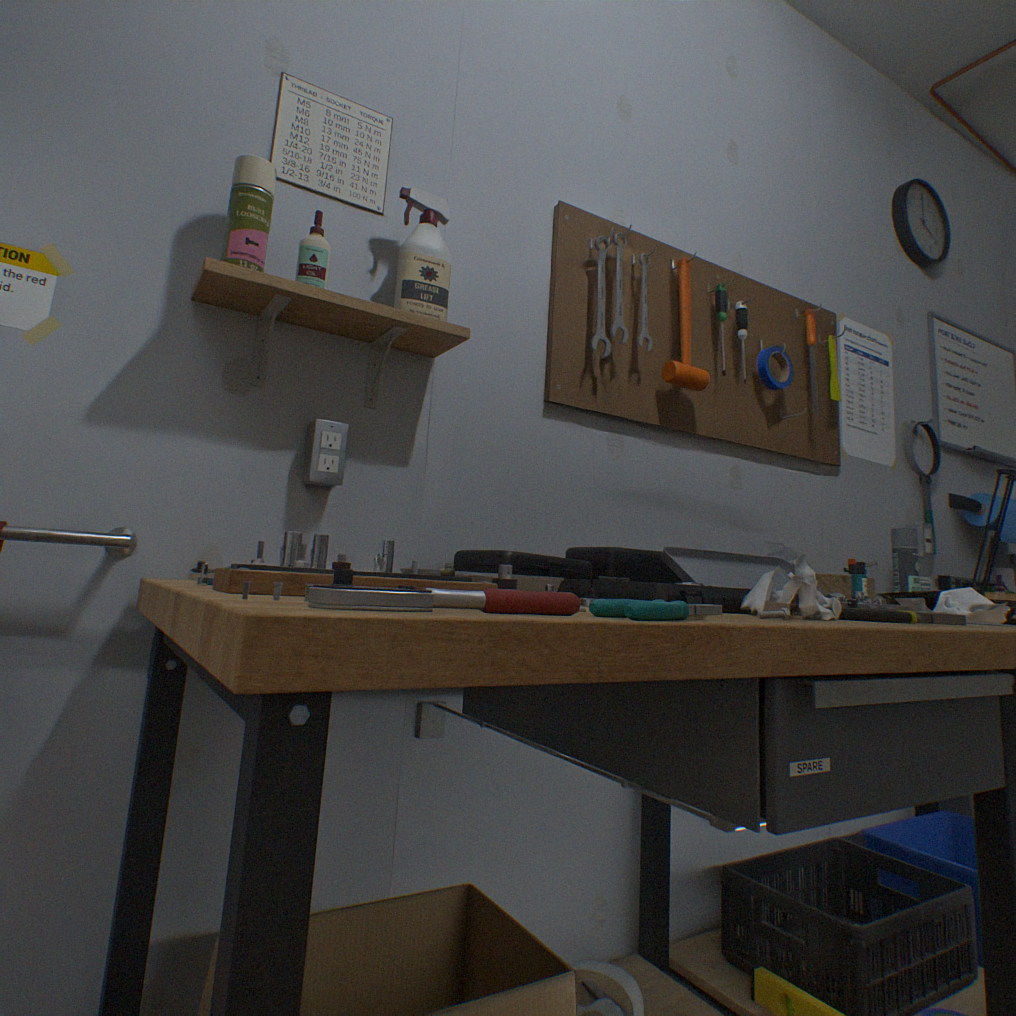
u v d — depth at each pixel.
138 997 0.909
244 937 0.413
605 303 1.590
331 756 1.161
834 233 2.179
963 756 0.829
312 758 0.447
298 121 1.270
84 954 0.952
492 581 0.817
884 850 1.599
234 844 0.443
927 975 1.269
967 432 2.454
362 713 1.198
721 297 1.728
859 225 2.267
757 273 1.946
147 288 1.102
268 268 1.210
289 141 1.255
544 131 1.591
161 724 0.963
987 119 2.675
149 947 0.992
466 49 1.500
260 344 1.183
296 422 1.201
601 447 1.562
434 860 1.232
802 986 1.239
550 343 1.504
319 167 1.280
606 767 0.843
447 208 1.312
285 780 0.436
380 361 1.297
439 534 1.318
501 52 1.553
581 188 1.630
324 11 1.331
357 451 1.254
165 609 0.708
